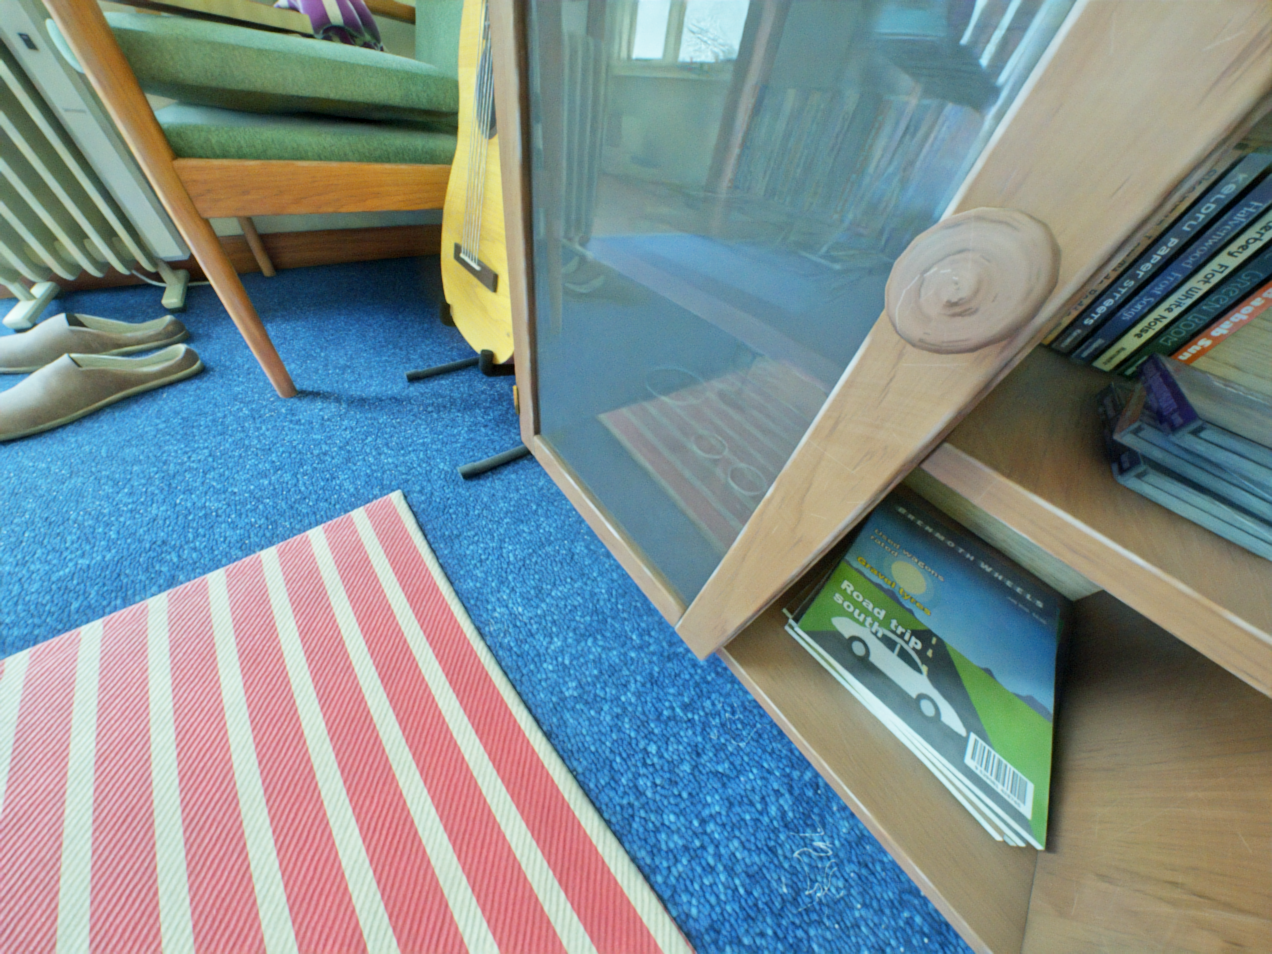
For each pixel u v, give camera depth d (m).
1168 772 0.203
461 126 0.426
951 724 0.265
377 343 0.727
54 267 0.592
